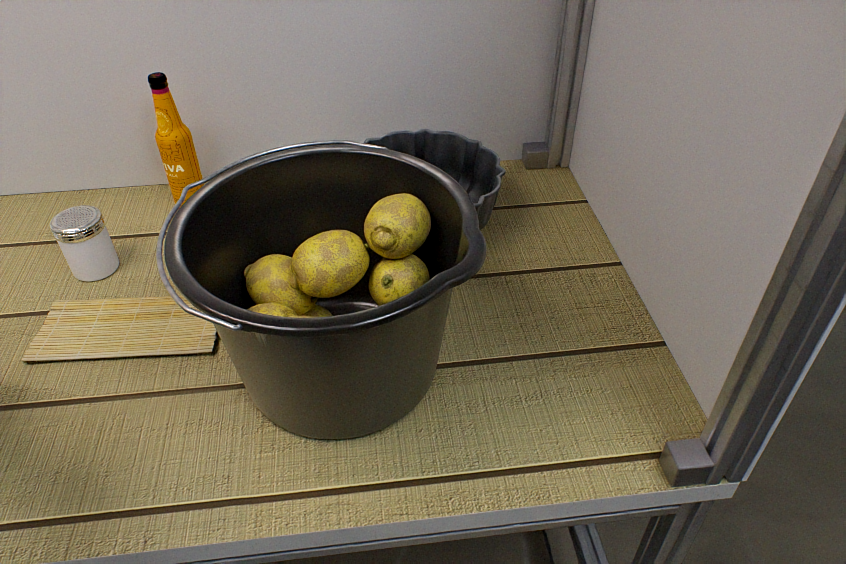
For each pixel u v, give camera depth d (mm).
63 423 792
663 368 851
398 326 644
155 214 1115
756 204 657
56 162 1133
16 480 735
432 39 1073
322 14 1027
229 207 783
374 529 699
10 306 947
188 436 777
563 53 1074
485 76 1125
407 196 763
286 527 691
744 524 1444
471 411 802
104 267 980
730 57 680
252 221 818
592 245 1044
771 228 636
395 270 767
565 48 1068
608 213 1046
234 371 852
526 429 781
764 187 642
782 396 630
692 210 783
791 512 1465
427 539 746
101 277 985
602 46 1012
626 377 840
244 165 791
